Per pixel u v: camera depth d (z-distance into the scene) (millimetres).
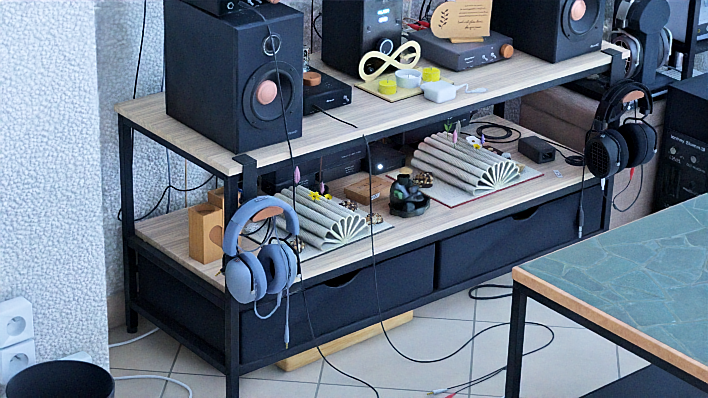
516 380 3017
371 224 3369
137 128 3338
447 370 3483
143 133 3324
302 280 3310
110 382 2972
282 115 3178
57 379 3027
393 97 3428
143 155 3511
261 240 3444
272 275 3228
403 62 3635
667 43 3960
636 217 4044
